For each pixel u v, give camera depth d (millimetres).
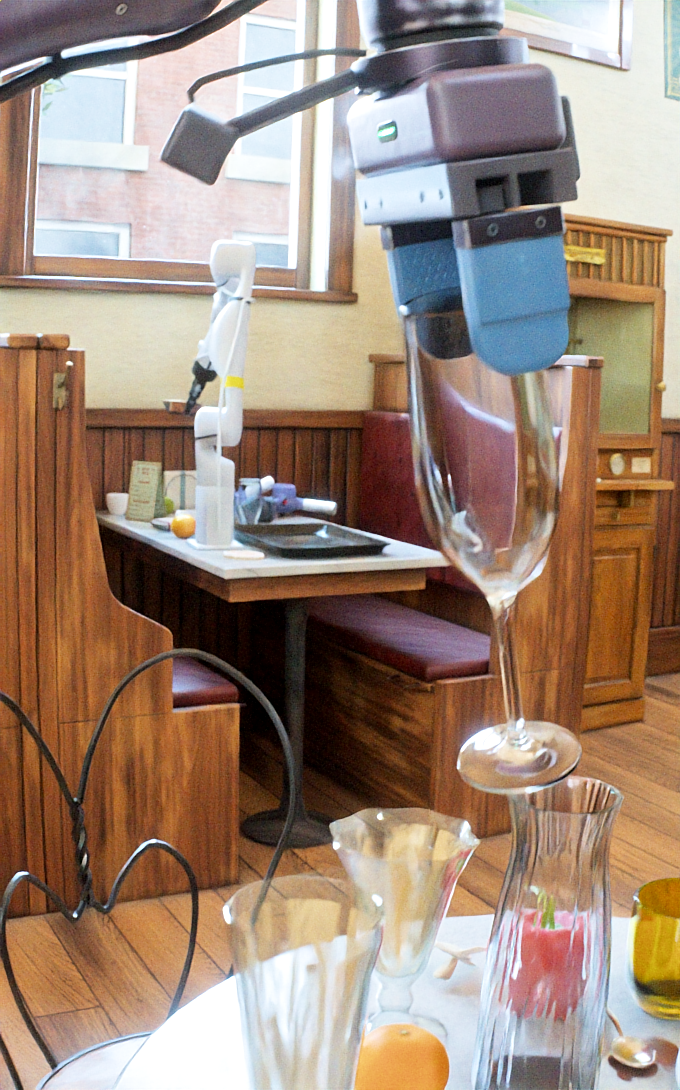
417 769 3039
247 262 2888
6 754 2427
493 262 428
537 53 4182
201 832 2668
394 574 2915
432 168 421
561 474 3030
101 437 3610
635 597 4063
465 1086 707
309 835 3006
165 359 3678
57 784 2490
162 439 3706
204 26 416
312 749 3571
